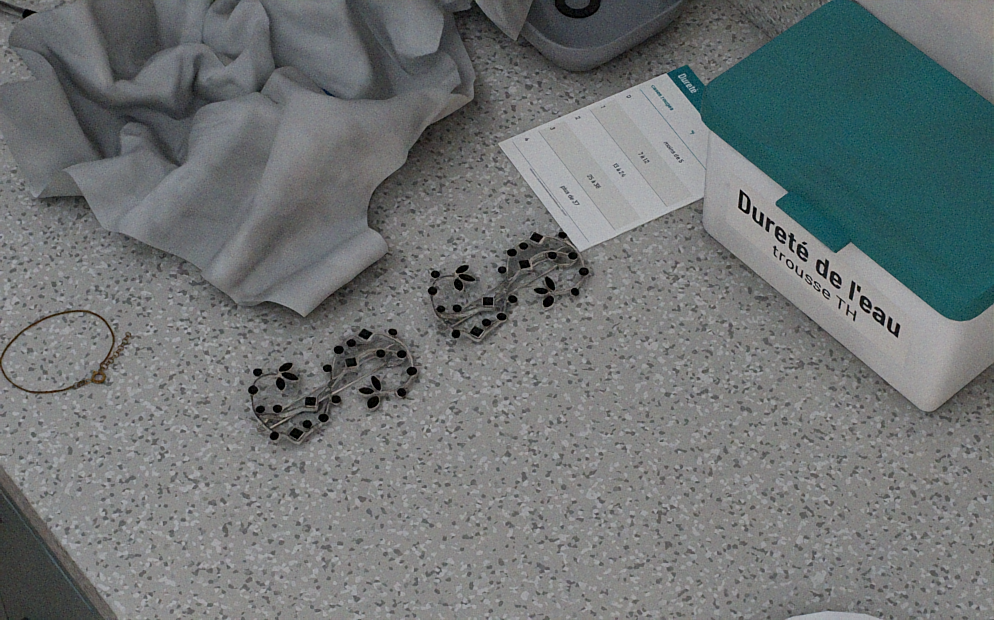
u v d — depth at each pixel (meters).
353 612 1.068
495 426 1.132
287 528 1.095
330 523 1.097
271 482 1.110
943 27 1.181
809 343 1.165
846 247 1.105
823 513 1.104
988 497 1.111
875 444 1.129
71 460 1.116
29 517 1.122
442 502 1.105
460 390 1.144
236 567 1.081
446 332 1.166
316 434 1.127
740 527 1.099
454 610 1.069
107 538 1.089
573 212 1.213
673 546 1.092
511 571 1.082
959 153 1.107
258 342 1.160
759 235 1.162
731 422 1.135
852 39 1.151
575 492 1.109
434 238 1.202
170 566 1.081
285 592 1.073
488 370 1.152
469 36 1.290
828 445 1.128
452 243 1.201
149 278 1.184
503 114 1.255
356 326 1.167
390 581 1.078
